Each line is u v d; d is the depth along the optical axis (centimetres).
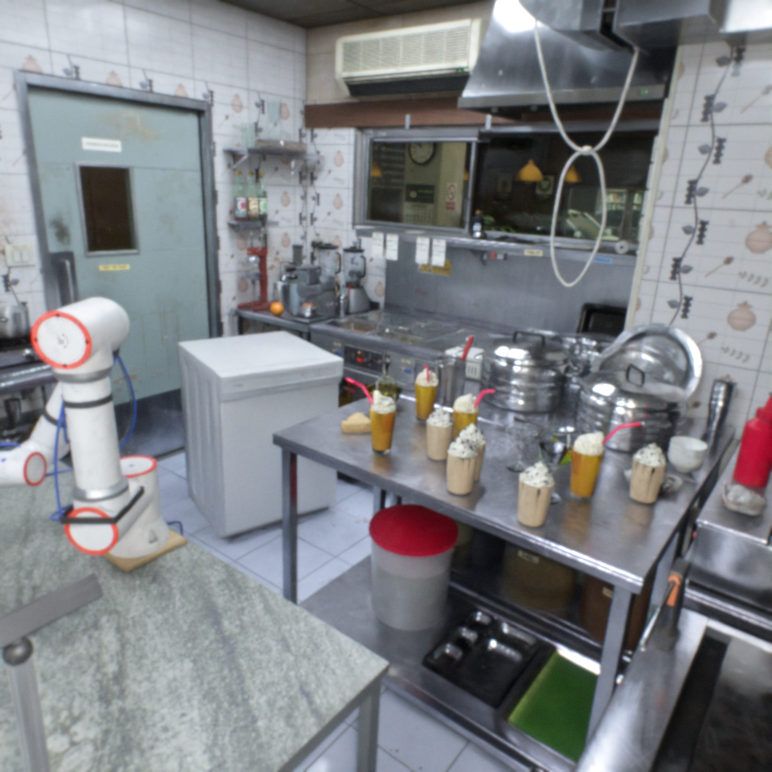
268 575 272.6
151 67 317.2
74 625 127.4
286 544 208.9
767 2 173.1
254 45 363.3
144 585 140.4
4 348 248.8
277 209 405.2
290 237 420.1
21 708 63.8
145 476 145.6
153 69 318.3
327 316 366.5
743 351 216.9
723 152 207.4
